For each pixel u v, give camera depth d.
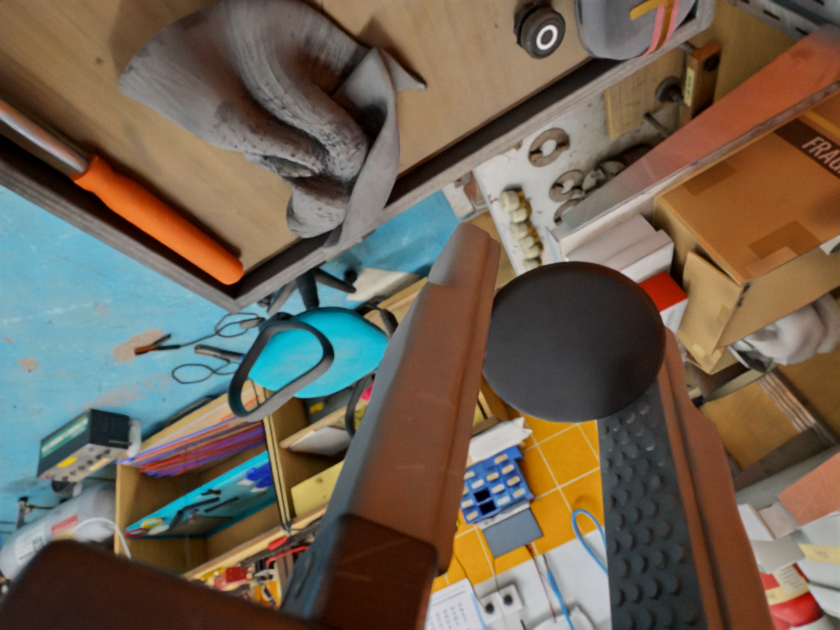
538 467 1.966
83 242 1.331
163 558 2.103
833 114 0.439
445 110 0.339
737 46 0.625
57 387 1.771
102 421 1.955
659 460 0.081
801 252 0.399
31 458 2.077
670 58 0.686
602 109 0.743
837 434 0.901
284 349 1.241
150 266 0.330
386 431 0.059
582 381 0.093
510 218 0.861
